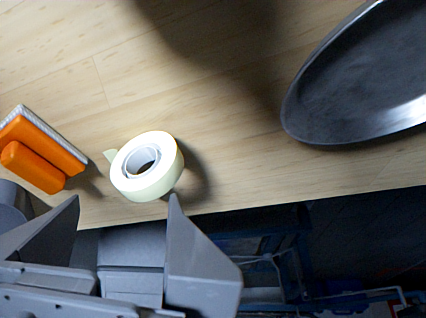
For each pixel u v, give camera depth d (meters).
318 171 0.252
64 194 0.328
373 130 0.185
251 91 0.189
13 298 0.097
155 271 1.231
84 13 0.157
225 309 0.086
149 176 0.213
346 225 1.826
